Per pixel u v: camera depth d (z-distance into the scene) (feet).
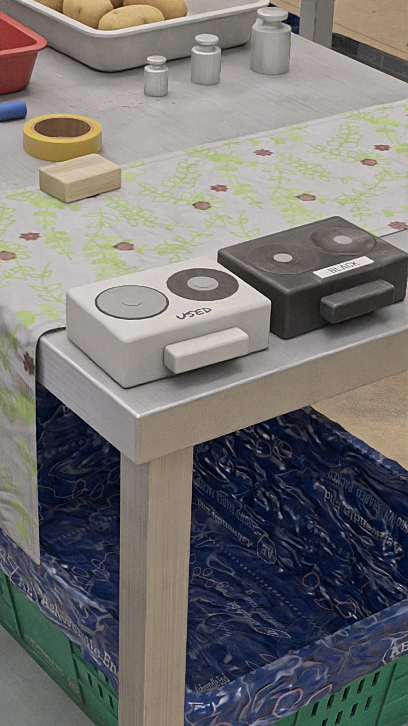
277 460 5.836
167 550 3.679
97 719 5.124
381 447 8.059
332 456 5.582
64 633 4.801
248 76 5.311
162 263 4.018
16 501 3.990
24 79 5.066
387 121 4.967
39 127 4.712
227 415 3.526
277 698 4.467
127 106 5.019
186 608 3.809
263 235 4.187
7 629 5.551
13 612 5.388
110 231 4.177
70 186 4.298
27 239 4.116
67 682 5.248
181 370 3.443
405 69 9.597
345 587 5.610
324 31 7.948
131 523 3.671
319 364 3.636
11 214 4.251
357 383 3.745
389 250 3.831
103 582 5.771
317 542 5.698
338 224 3.955
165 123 4.898
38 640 5.318
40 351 3.672
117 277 3.653
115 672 4.581
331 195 4.435
